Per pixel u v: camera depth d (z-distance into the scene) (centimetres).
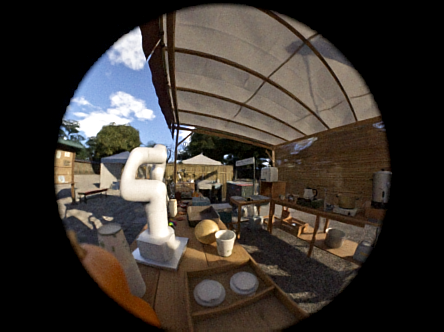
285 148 214.5
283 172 220.9
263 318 10.3
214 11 22.9
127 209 253.0
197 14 23.9
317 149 143.0
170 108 116.6
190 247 39.3
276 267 97.2
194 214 79.2
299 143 178.8
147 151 40.7
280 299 13.9
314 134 147.1
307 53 38.4
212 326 9.2
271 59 53.4
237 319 10.8
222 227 60.3
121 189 25.9
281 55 47.3
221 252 34.4
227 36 40.4
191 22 28.6
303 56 42.0
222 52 54.3
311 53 37.0
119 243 13.7
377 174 45.2
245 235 185.1
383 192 35.7
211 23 30.9
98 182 716.3
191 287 19.5
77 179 626.4
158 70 50.9
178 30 33.0
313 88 66.0
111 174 537.0
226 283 21.7
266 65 60.4
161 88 67.0
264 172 219.3
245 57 56.8
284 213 182.0
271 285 18.0
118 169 624.1
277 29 29.3
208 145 1925.1
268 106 115.7
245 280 21.6
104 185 460.5
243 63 63.4
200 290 18.0
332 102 71.0
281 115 128.2
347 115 76.7
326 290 42.8
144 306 7.6
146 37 21.7
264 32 33.6
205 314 10.9
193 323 9.1
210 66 67.7
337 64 33.0
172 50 44.8
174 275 23.1
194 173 461.8
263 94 95.9
